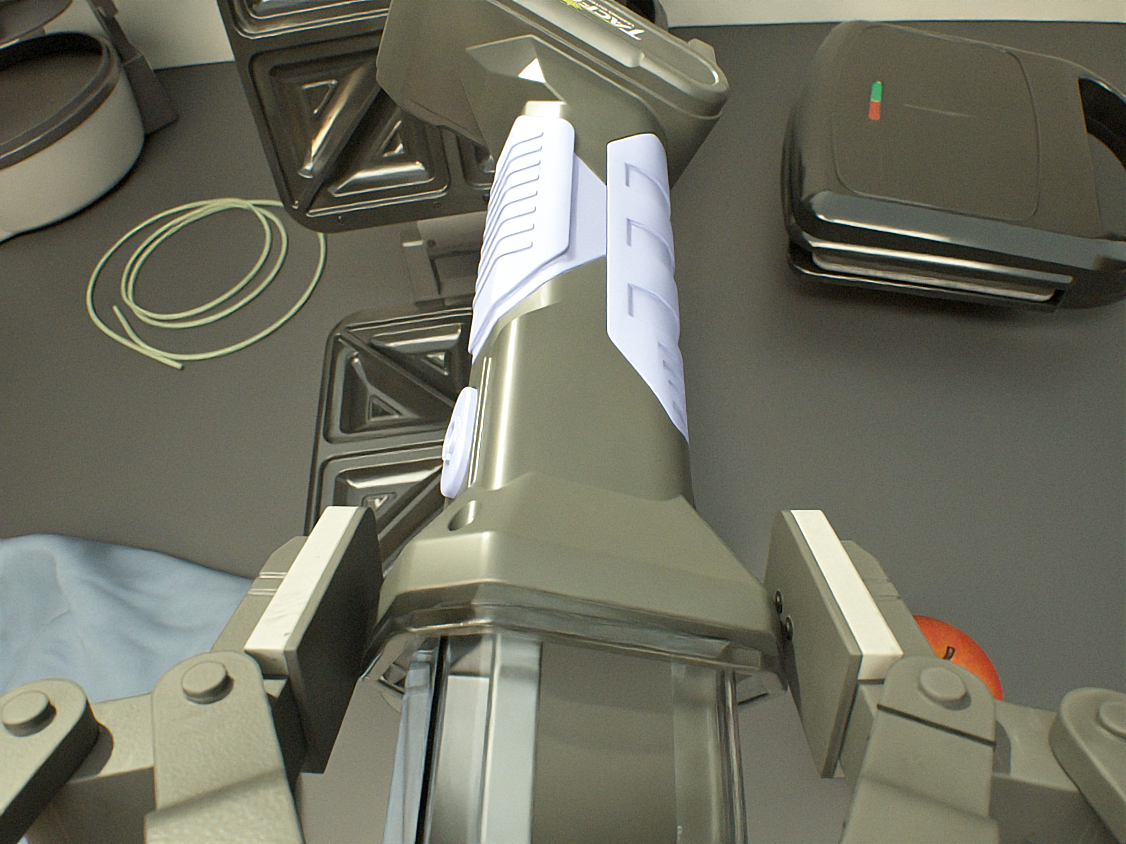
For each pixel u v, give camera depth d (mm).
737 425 414
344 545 107
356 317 429
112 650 333
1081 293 380
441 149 370
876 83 451
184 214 577
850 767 88
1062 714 74
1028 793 73
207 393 465
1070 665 320
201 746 71
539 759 87
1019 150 409
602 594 95
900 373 423
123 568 367
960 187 392
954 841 56
